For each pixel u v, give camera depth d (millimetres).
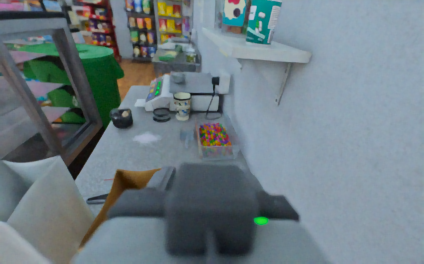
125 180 358
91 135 1289
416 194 186
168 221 56
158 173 133
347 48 252
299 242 69
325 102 290
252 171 594
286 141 399
